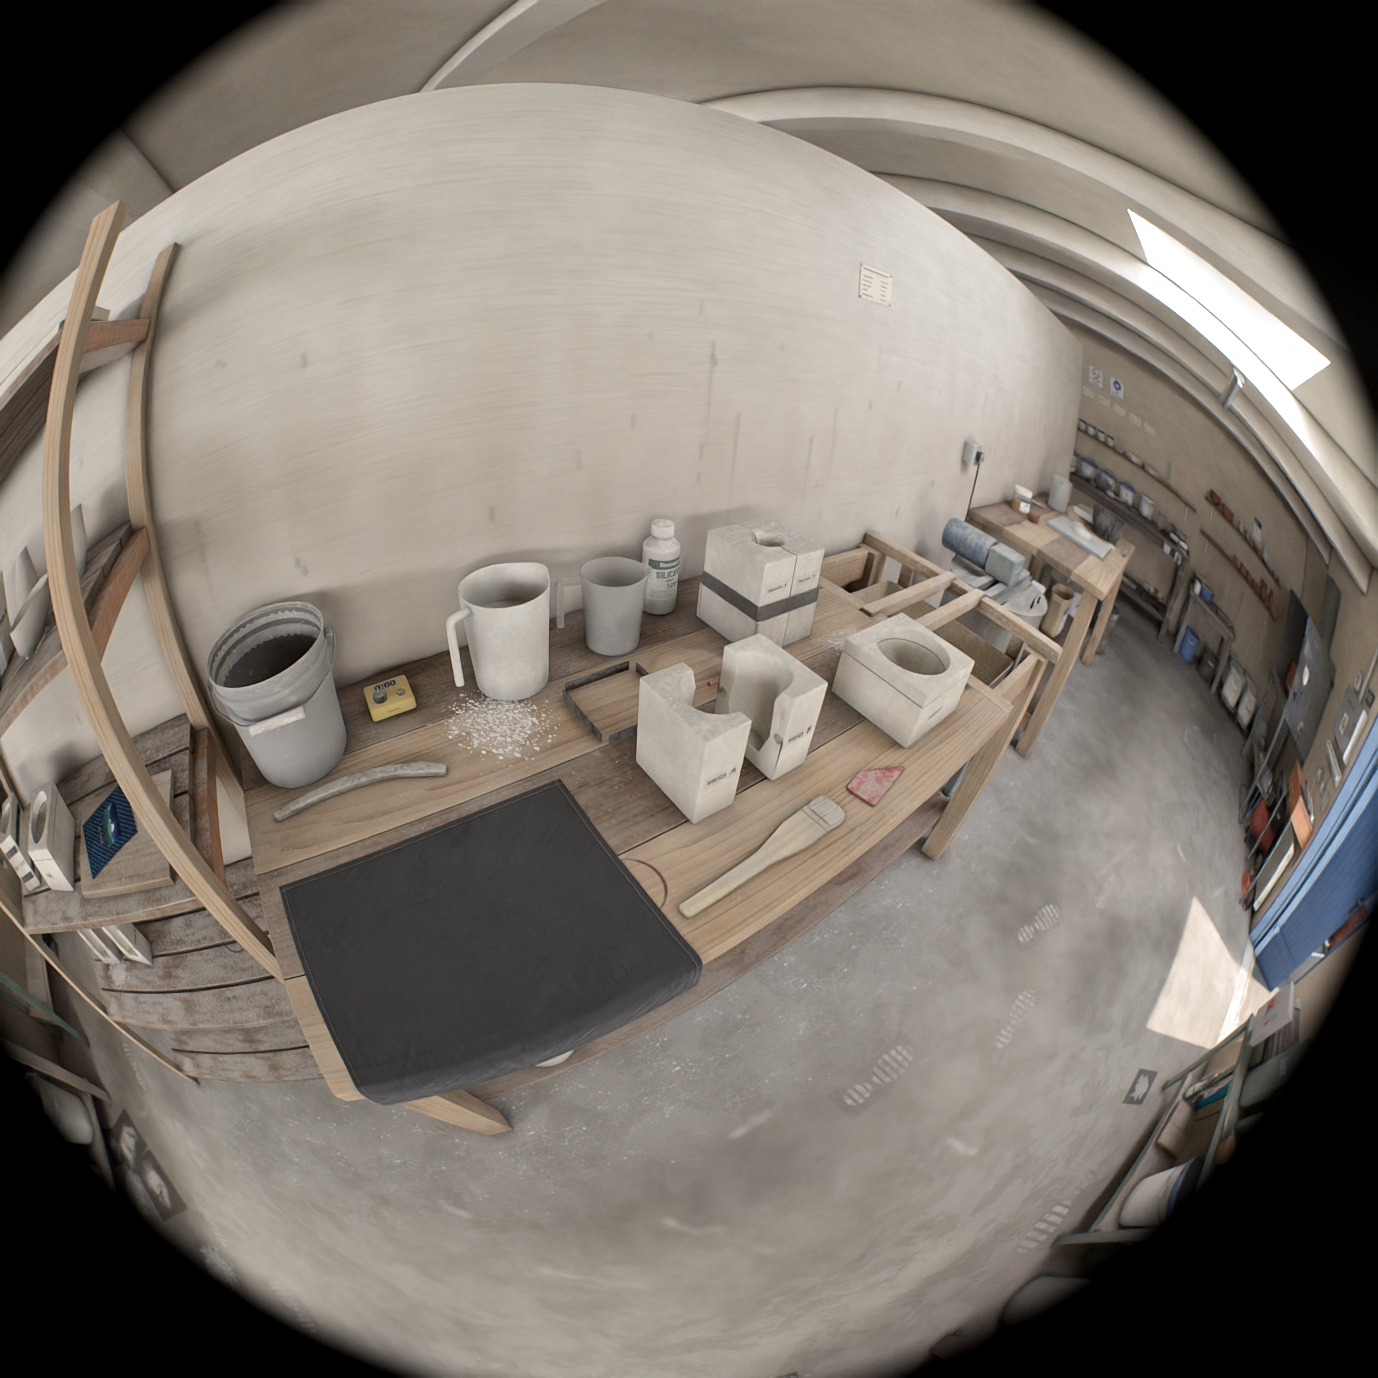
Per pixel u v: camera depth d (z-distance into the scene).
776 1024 1.212
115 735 0.302
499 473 0.892
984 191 1.183
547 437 0.906
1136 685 2.537
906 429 1.465
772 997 1.283
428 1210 0.549
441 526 0.881
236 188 0.216
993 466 1.947
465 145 0.470
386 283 0.587
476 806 0.730
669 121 0.590
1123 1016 0.859
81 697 0.250
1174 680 2.629
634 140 0.603
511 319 0.745
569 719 0.883
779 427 1.189
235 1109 0.530
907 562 1.493
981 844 1.685
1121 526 1.967
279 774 0.679
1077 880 1.480
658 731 0.733
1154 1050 0.537
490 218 0.606
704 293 0.897
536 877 0.648
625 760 0.820
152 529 0.511
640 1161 0.855
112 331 0.143
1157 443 2.787
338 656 0.876
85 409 0.254
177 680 0.633
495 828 0.703
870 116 0.690
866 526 1.584
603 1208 0.700
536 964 0.551
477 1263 0.364
